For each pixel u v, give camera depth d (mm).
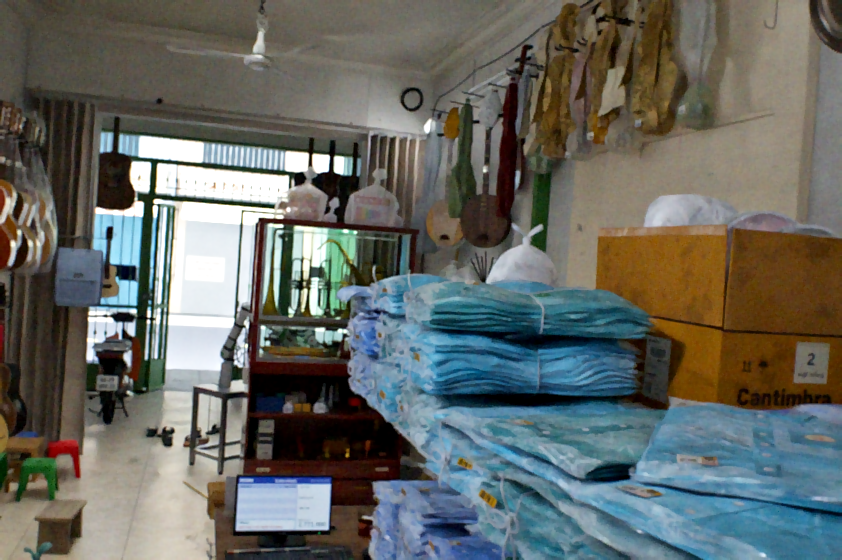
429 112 7204
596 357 1809
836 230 2503
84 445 6723
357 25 5975
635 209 3628
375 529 2448
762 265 1780
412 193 7045
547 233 4626
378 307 2156
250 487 2845
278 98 6831
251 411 5478
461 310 1711
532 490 1166
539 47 4455
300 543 2845
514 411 1605
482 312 1716
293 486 2883
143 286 9057
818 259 1820
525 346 1812
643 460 951
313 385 5958
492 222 5137
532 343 1859
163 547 4627
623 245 2187
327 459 5584
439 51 6560
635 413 1380
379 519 2433
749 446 1033
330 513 2907
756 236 1769
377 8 5524
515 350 1759
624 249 2182
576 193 4219
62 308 6315
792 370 1821
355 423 6060
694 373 1848
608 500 854
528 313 1754
